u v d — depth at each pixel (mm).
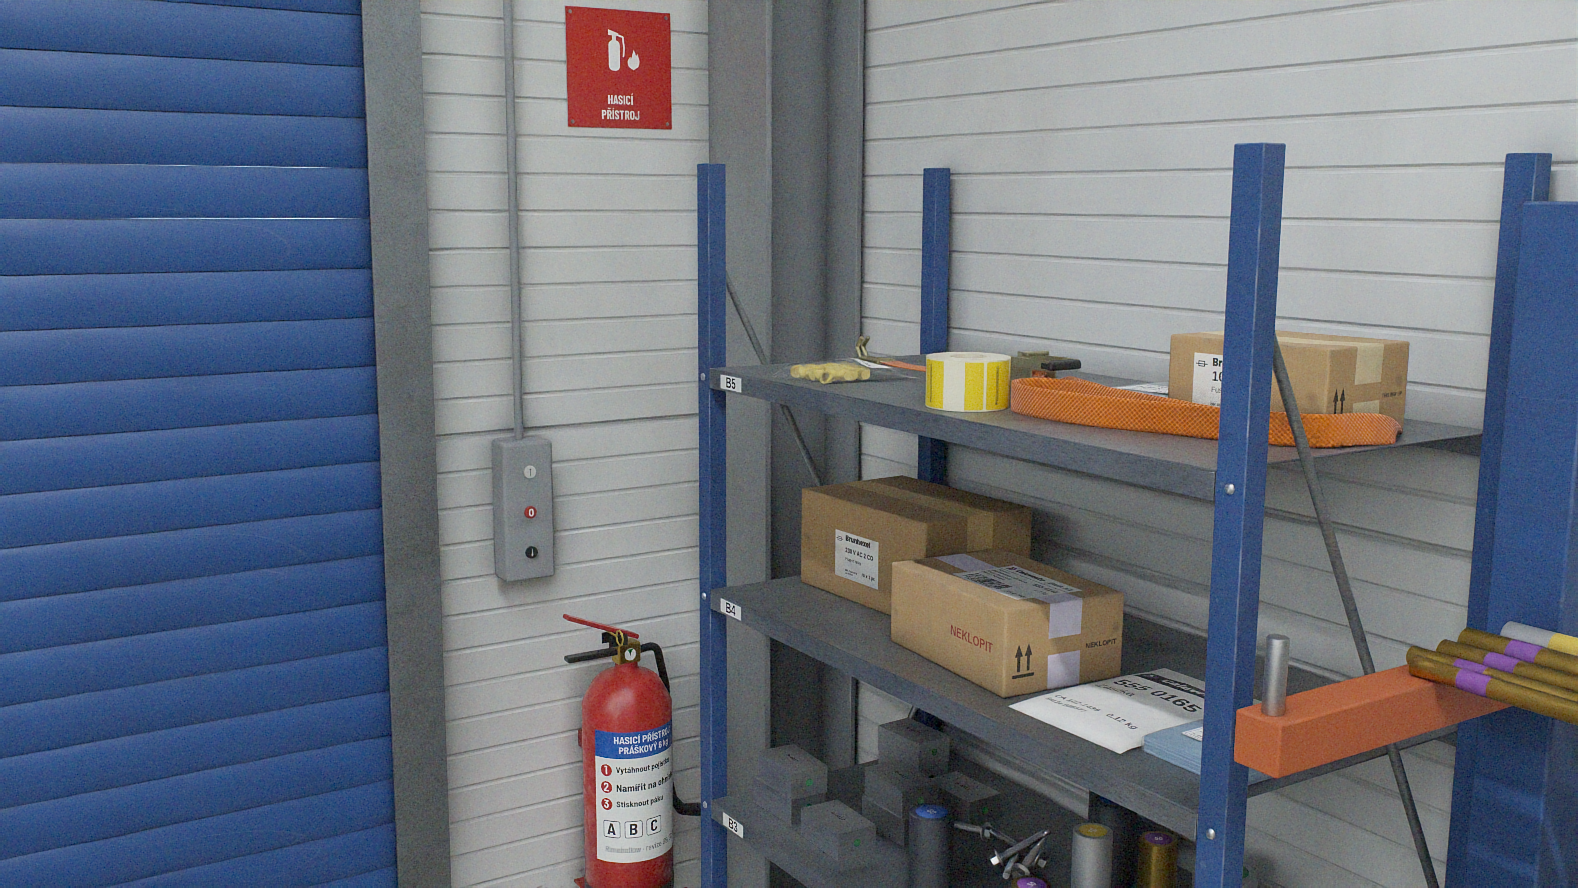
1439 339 1671
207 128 2119
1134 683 1765
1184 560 2028
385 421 2303
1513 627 1467
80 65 2020
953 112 2369
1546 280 1441
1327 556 1826
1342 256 1771
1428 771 1730
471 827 2580
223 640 2234
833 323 2674
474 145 2409
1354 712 1319
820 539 2216
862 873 2036
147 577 2163
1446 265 1656
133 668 2169
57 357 2056
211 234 2142
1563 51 1523
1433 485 1693
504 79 2421
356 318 2279
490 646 2554
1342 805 1838
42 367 2048
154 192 2093
